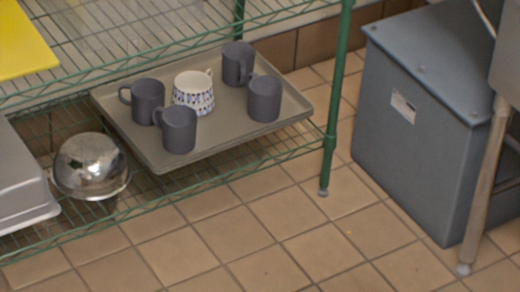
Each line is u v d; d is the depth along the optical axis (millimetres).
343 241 2969
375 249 2951
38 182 2665
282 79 3050
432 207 2927
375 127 3038
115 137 3241
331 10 3405
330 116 2911
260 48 3342
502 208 2970
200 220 3016
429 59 2830
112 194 2777
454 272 2899
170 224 3000
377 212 3048
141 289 2839
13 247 2930
